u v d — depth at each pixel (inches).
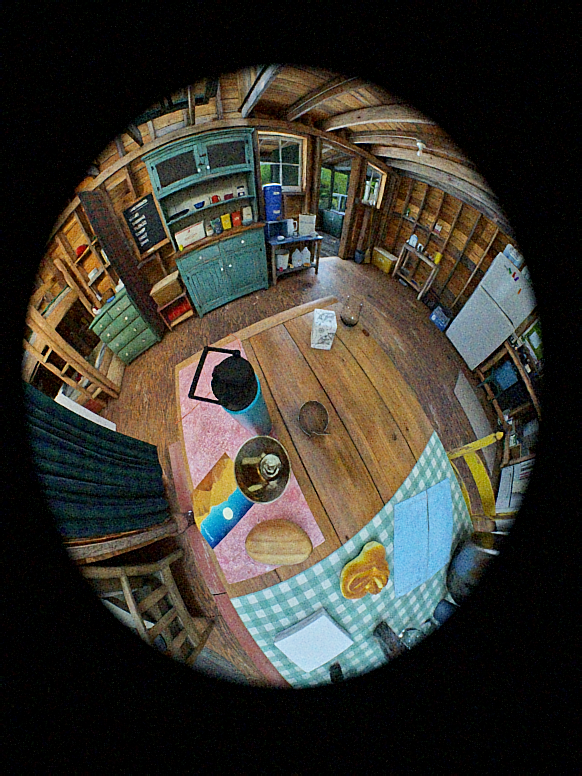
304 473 13.19
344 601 6.01
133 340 52.55
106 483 12.92
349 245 99.33
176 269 60.99
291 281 84.19
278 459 13.71
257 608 6.12
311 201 64.55
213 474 13.02
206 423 15.67
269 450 12.60
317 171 46.72
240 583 7.60
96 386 36.92
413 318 70.37
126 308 41.33
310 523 10.77
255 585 7.60
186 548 25.13
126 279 34.07
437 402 43.66
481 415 35.18
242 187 40.58
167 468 36.85
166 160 15.91
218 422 15.75
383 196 64.40
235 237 50.94
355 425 15.15
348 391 17.14
